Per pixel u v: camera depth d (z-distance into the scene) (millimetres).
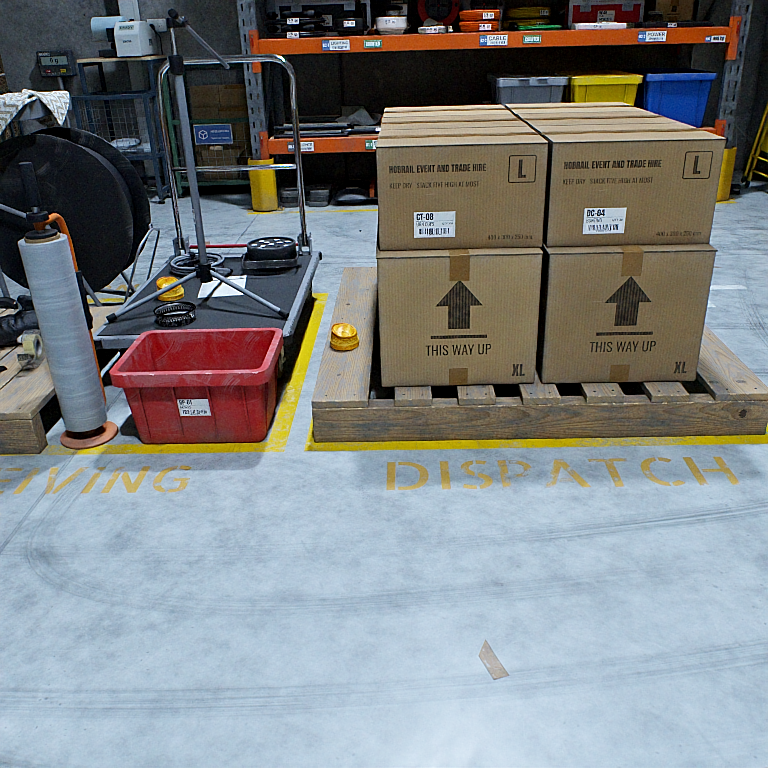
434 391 2178
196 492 1736
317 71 4954
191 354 2089
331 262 3407
